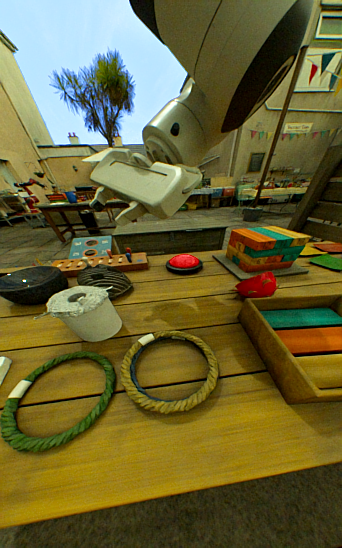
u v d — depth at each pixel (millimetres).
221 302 397
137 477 166
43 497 158
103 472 170
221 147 6275
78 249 2056
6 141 5856
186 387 237
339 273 488
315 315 302
